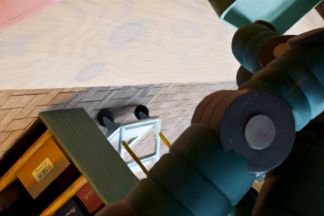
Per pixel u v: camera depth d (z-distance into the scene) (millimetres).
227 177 104
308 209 112
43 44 347
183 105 5422
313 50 113
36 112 3003
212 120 108
